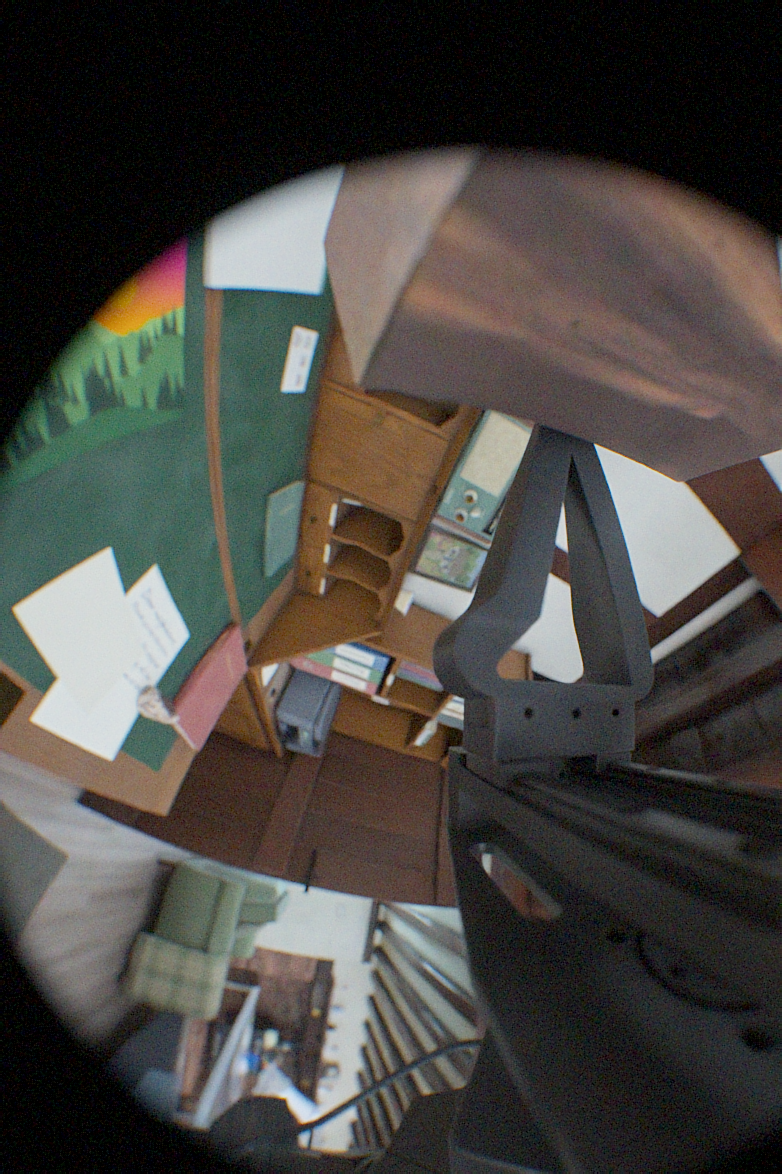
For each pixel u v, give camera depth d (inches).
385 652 36.35
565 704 2.40
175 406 6.60
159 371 5.17
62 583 5.41
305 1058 81.96
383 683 46.48
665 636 42.58
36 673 5.19
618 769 2.42
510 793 2.15
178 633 13.05
